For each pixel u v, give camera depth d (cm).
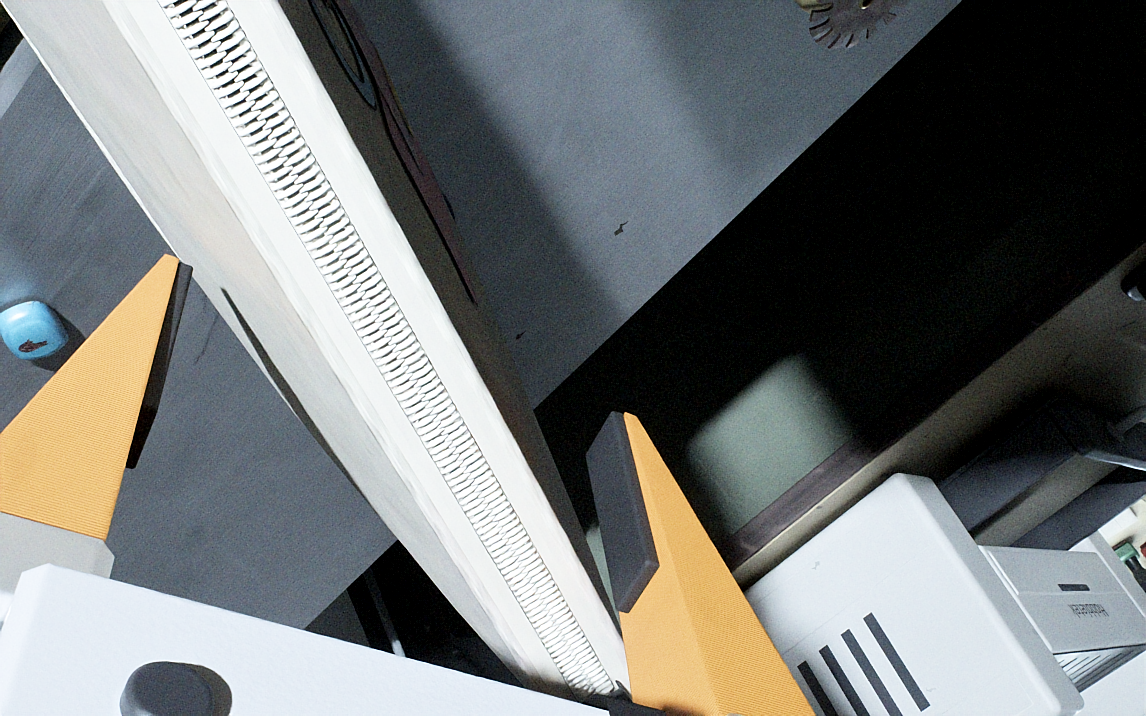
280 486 57.6
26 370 44.5
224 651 9.8
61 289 42.2
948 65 91.8
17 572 11.1
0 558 11.1
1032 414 90.8
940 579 87.5
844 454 89.6
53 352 43.6
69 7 13.9
